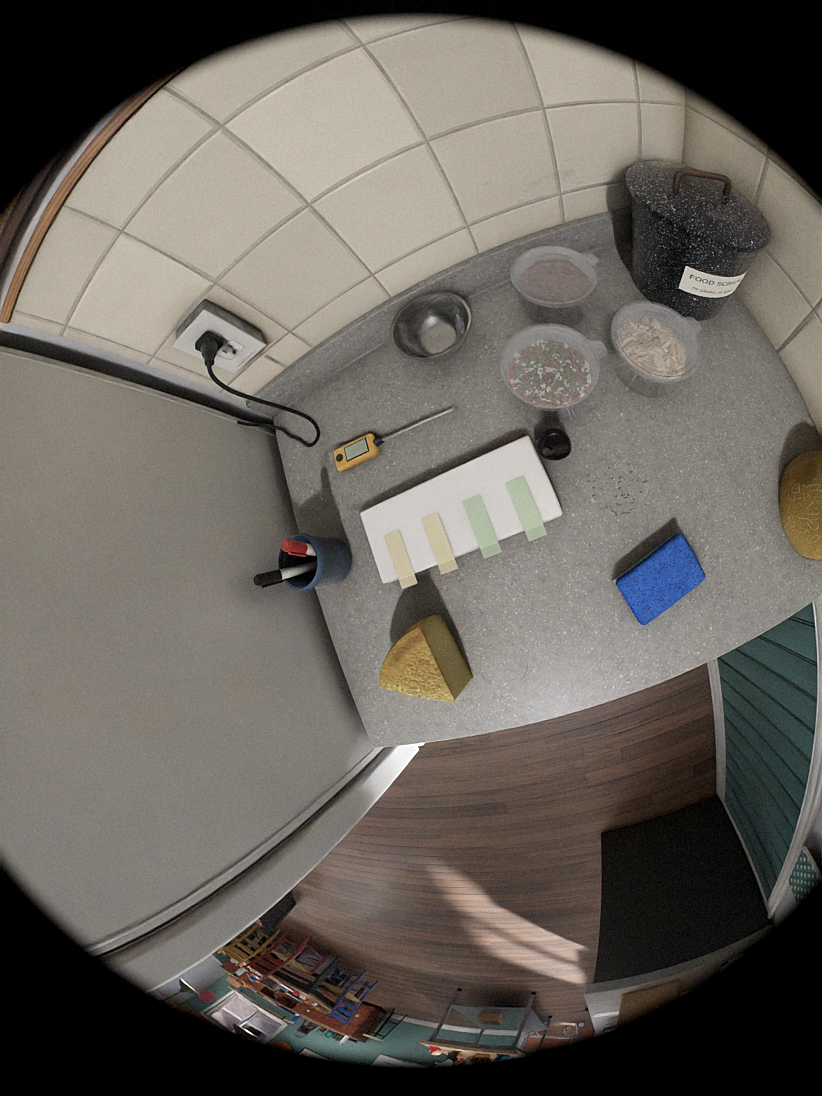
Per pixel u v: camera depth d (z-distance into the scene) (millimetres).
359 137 170
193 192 164
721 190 131
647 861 758
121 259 187
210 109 77
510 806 1273
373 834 1555
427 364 487
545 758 1233
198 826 227
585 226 326
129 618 276
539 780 1234
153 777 219
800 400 256
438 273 407
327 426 555
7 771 83
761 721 554
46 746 134
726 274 205
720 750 876
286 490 613
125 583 284
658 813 987
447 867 1371
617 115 121
